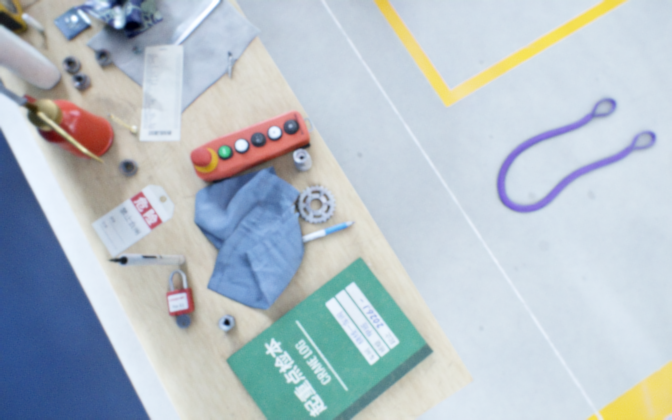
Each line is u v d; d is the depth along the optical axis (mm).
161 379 571
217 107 632
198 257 597
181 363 574
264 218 590
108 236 600
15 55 548
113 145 622
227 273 591
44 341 442
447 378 574
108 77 638
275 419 551
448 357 578
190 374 572
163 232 602
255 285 588
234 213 577
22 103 497
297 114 594
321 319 571
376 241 602
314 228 605
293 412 553
